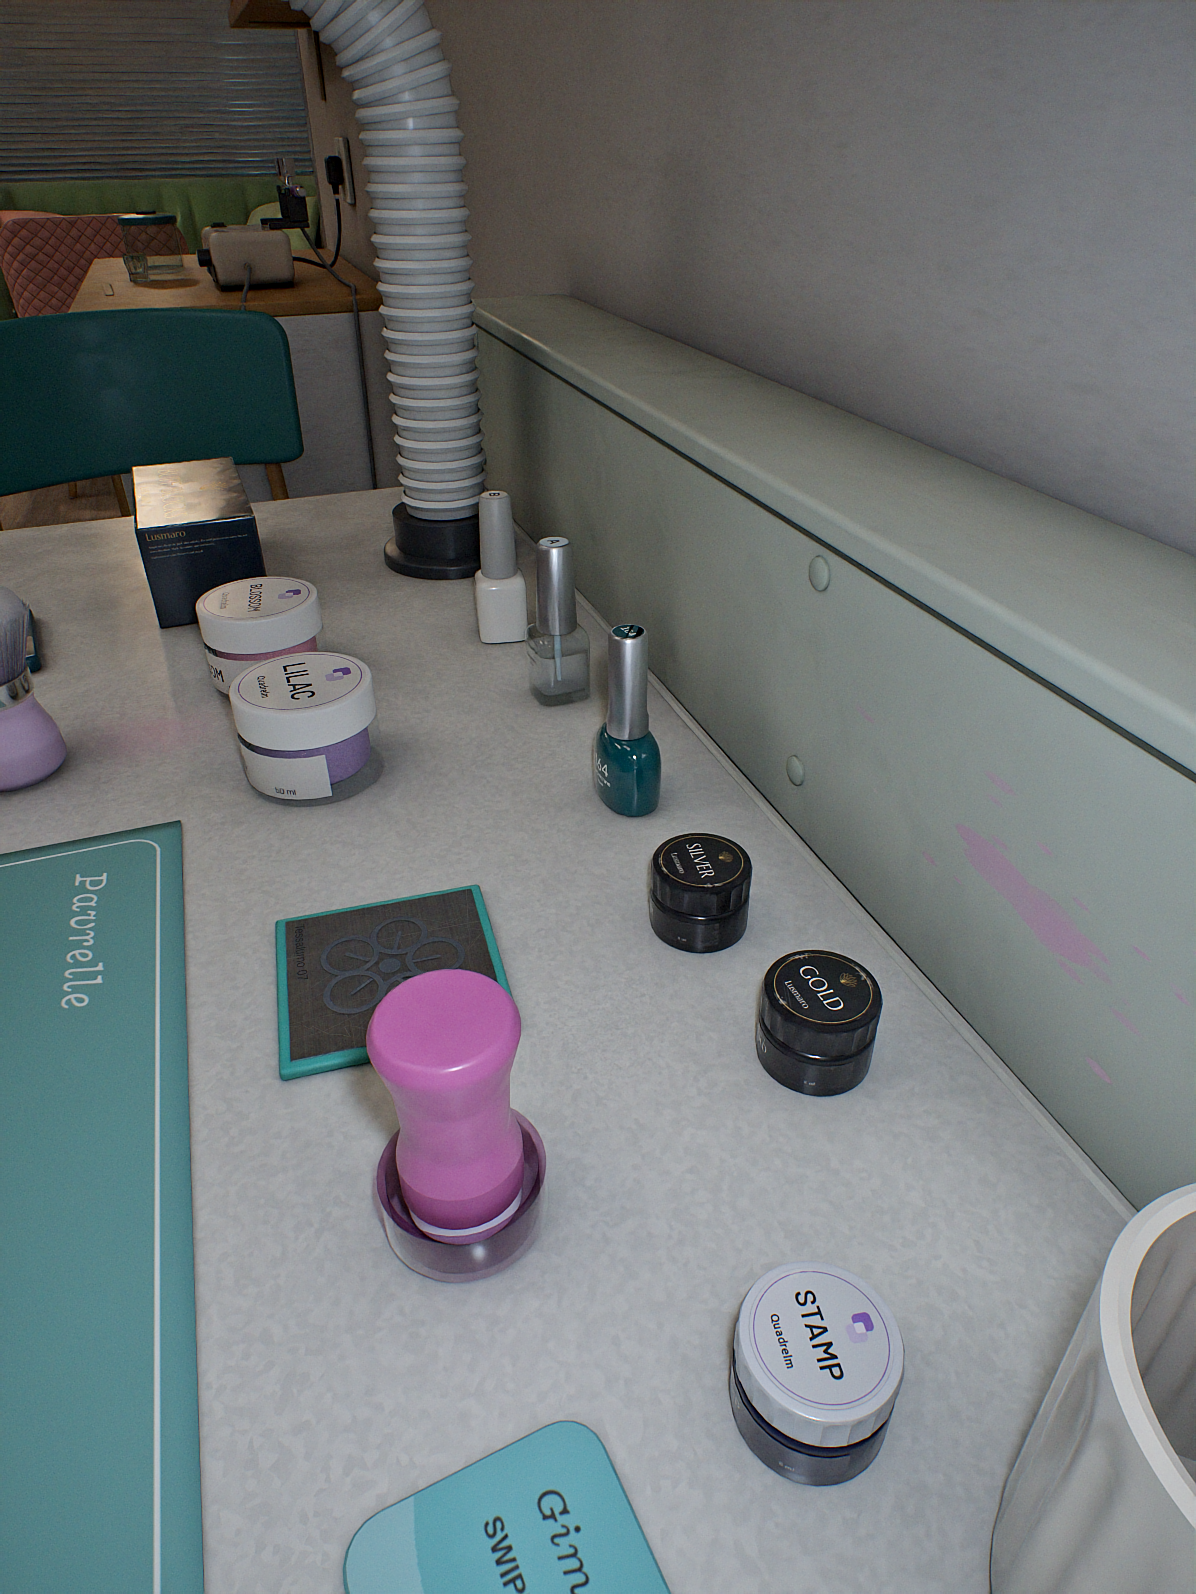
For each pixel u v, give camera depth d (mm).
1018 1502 175
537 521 640
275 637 464
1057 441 332
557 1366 224
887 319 402
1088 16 291
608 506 512
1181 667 229
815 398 461
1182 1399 194
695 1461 208
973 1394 218
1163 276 284
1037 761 254
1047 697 246
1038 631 247
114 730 461
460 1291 238
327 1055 294
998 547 293
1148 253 287
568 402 539
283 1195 260
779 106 443
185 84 4701
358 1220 254
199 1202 258
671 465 430
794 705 368
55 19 4434
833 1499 202
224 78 4741
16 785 415
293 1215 255
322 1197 259
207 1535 197
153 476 603
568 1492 201
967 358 364
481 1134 224
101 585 606
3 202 4486
